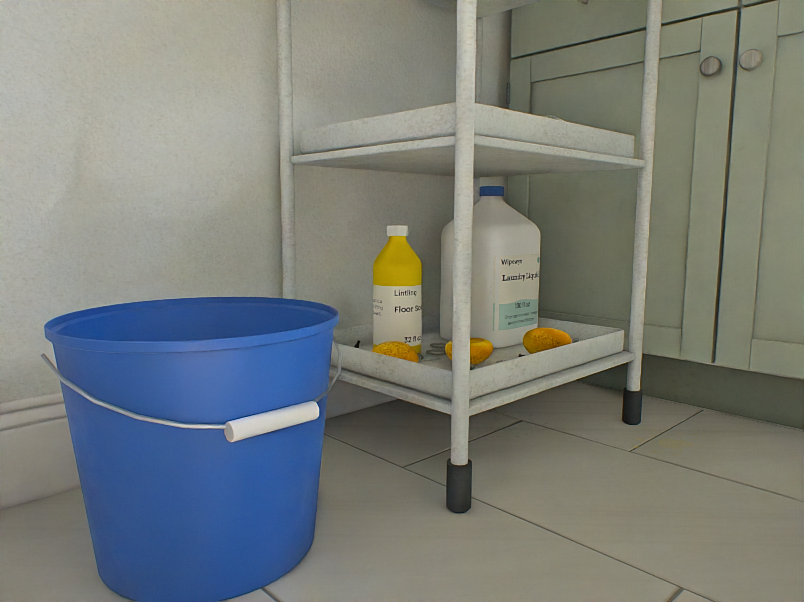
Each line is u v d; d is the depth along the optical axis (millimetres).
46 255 776
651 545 678
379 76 1125
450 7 1174
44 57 752
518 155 829
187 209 898
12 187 743
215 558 560
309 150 940
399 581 609
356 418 1105
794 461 913
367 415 1122
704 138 1054
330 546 674
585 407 1172
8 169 738
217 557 560
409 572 625
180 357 508
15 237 750
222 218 937
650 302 1157
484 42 1319
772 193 993
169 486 535
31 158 754
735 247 1034
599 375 1322
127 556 560
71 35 770
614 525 723
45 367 788
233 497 553
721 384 1141
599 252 1224
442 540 687
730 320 1050
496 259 1042
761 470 880
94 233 812
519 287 1079
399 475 860
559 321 1152
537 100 1296
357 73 1089
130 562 560
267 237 995
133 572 562
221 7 903
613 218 1196
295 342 563
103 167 812
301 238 1042
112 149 818
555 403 1197
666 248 1126
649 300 1158
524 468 887
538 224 1322
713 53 1032
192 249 909
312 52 1020
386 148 797
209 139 910
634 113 1146
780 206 987
